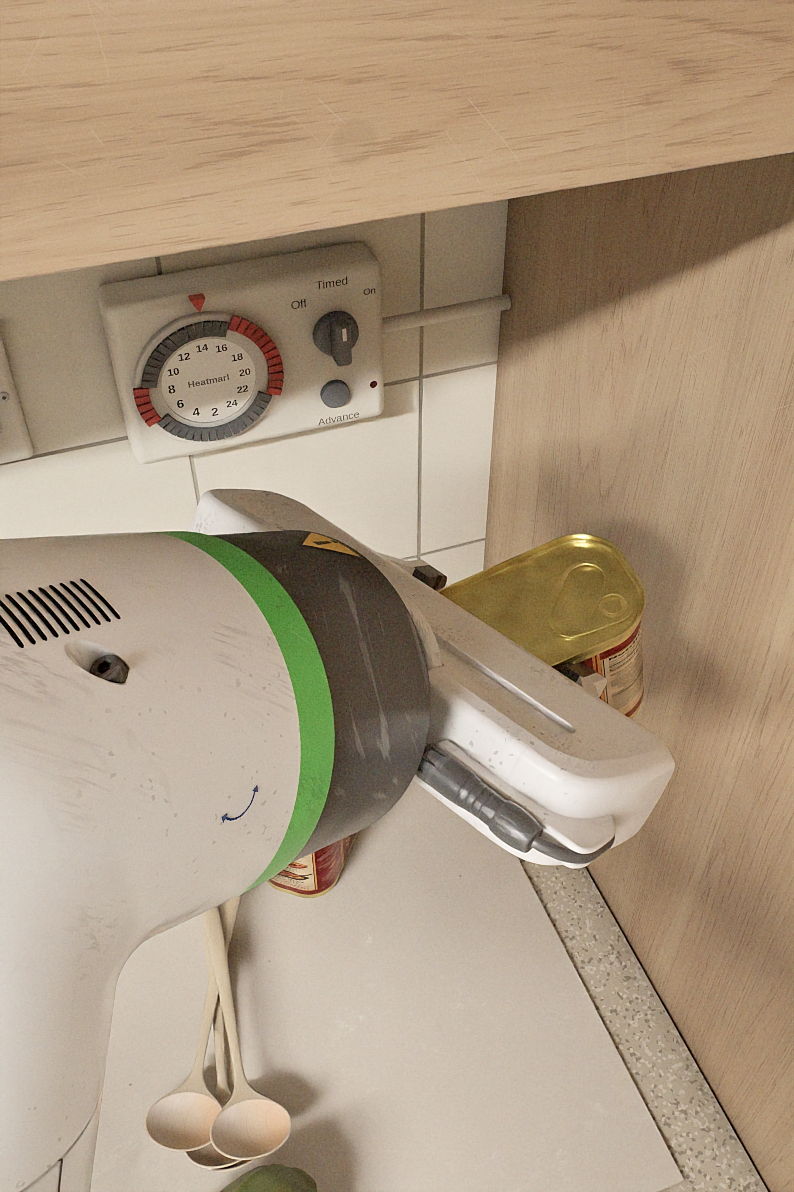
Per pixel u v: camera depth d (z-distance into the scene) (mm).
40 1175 223
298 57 213
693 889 603
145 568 252
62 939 210
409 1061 653
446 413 702
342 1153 615
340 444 688
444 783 325
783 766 484
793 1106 554
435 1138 621
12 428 586
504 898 732
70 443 619
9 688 200
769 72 252
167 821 227
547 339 607
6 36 193
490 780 330
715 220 434
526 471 683
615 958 703
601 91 241
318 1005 678
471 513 770
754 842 526
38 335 570
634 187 484
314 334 585
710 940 598
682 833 598
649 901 665
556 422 623
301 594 287
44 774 200
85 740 209
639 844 658
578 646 438
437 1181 604
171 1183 604
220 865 250
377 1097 637
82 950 216
